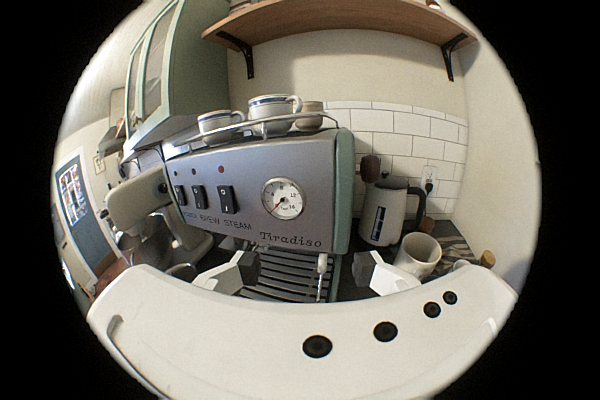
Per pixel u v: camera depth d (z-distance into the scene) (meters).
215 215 0.186
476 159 0.280
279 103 0.168
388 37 0.272
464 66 0.155
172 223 0.399
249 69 0.459
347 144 0.108
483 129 0.203
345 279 0.362
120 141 0.799
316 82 0.445
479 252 0.229
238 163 0.141
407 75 0.327
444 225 0.450
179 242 0.453
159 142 0.758
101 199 1.028
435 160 0.412
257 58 0.443
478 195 0.280
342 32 0.319
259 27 0.288
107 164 1.120
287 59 0.425
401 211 0.369
